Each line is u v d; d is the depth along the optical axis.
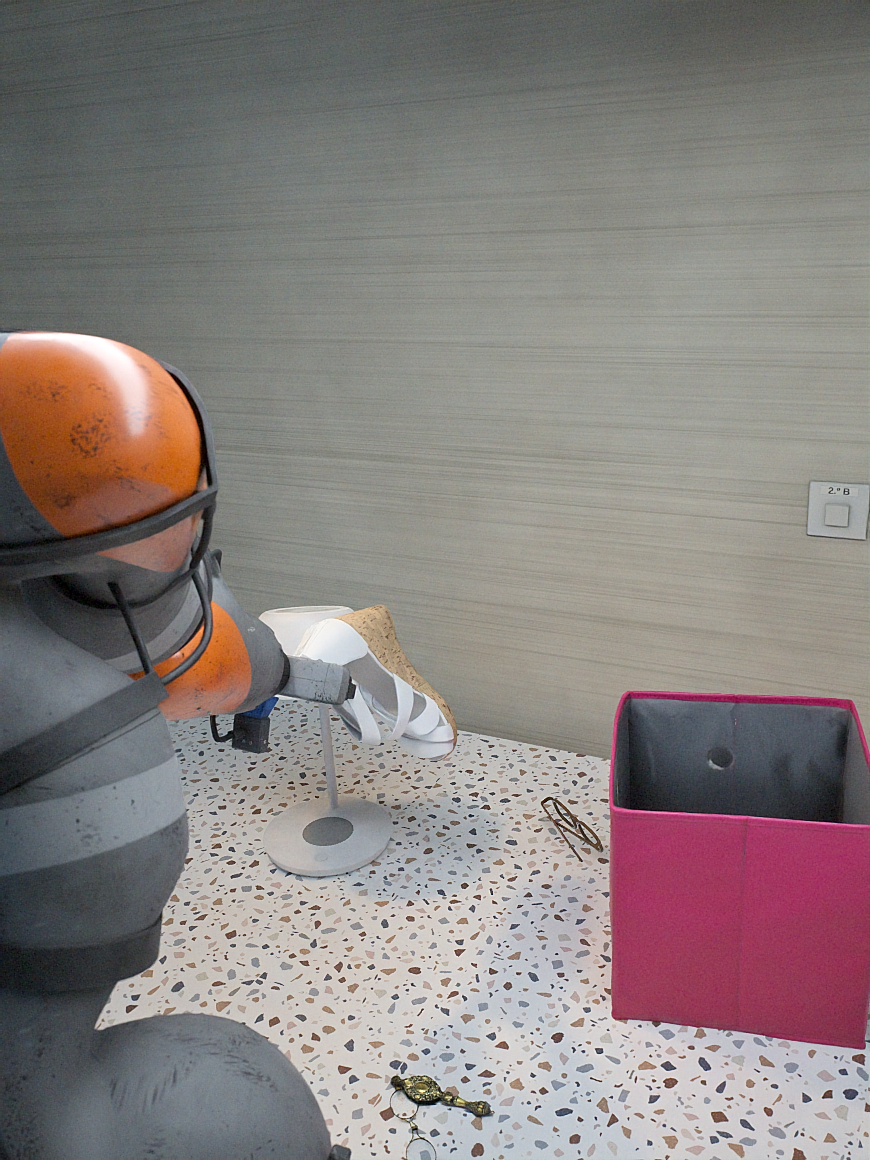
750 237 1.435
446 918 1.391
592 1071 1.144
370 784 1.708
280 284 1.802
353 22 1.587
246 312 1.853
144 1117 0.564
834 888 1.085
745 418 1.521
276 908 1.432
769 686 1.644
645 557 1.665
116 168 1.875
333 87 1.636
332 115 1.653
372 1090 1.138
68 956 0.545
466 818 1.602
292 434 1.897
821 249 1.400
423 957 1.325
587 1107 1.101
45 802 0.544
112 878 0.557
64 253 1.996
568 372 1.619
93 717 0.564
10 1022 0.540
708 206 1.446
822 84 1.336
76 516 0.561
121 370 0.569
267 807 1.664
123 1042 0.607
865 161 1.343
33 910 0.543
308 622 1.402
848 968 1.116
